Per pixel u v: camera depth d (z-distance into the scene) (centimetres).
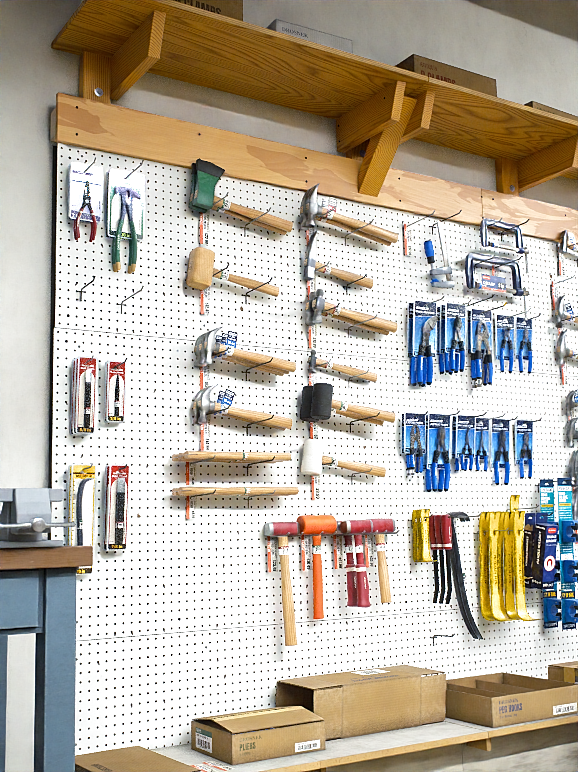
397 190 354.3
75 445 277.9
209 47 297.4
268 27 317.9
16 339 277.9
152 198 301.9
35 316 281.8
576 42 432.5
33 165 287.7
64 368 279.2
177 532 291.4
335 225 334.3
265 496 309.4
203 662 290.3
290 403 319.3
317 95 332.0
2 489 203.2
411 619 334.1
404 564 336.3
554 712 309.8
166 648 284.5
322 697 282.1
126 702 275.9
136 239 291.7
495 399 369.5
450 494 351.1
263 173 323.3
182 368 299.6
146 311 295.7
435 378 354.7
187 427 297.9
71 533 269.9
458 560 341.0
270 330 318.9
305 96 332.6
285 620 298.6
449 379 358.3
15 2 291.5
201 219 309.2
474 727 297.4
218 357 302.5
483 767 304.0
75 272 285.0
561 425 387.1
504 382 373.3
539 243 394.4
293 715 274.0
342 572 321.4
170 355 298.0
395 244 352.9
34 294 282.6
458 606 346.1
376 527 323.2
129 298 293.2
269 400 315.1
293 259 327.7
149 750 265.5
